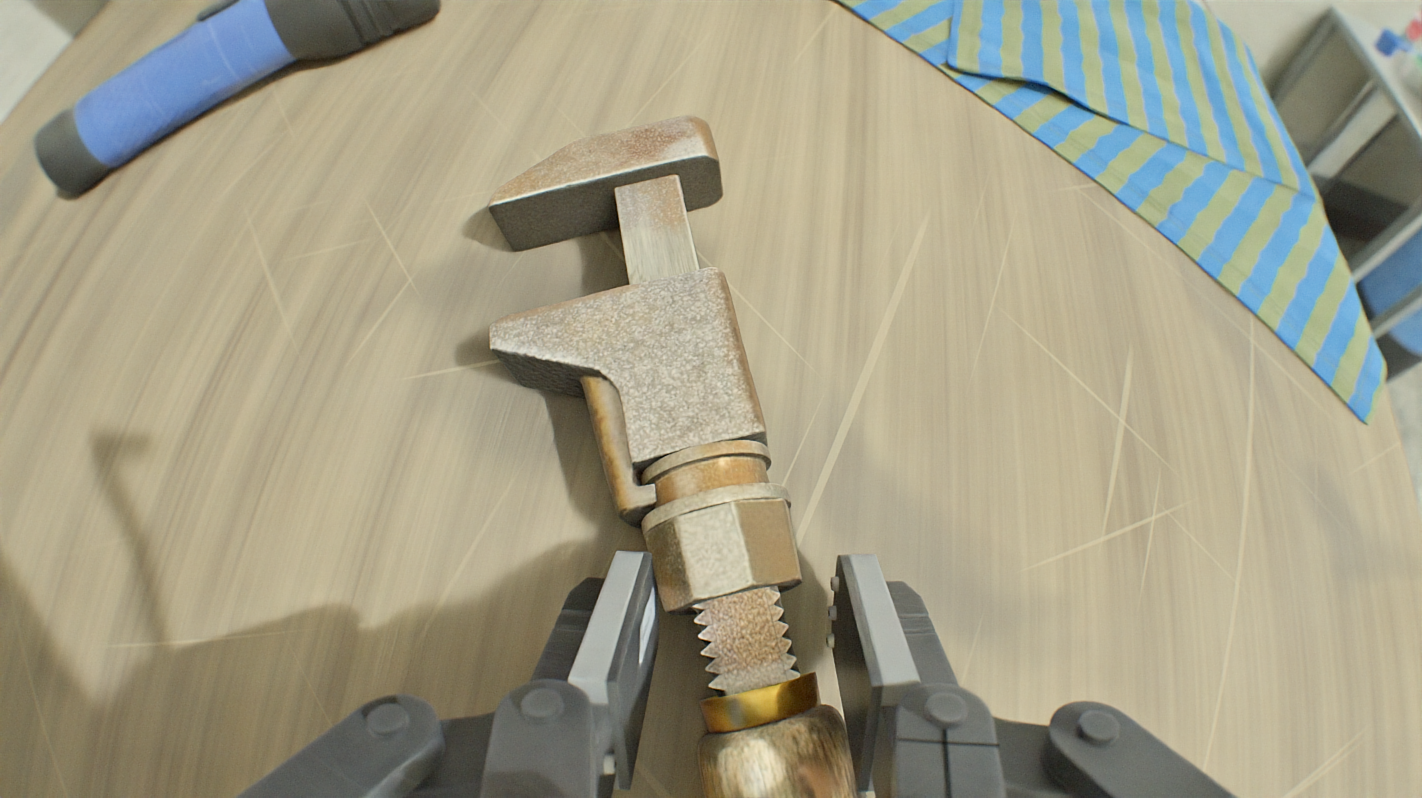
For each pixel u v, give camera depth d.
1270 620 0.123
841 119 0.193
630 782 0.081
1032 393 0.150
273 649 0.106
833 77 0.203
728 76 0.200
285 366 0.139
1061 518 0.134
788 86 0.199
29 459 0.116
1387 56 0.834
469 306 0.151
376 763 0.056
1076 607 0.124
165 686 0.097
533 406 0.139
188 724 0.095
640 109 0.189
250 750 0.095
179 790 0.087
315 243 0.158
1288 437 0.148
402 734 0.061
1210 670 0.117
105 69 0.200
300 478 0.126
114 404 0.128
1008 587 0.126
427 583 0.118
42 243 0.151
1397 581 0.127
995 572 0.128
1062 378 0.152
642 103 0.191
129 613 0.103
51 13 0.200
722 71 0.201
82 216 0.158
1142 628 0.122
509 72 0.196
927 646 0.090
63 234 0.154
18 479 0.112
